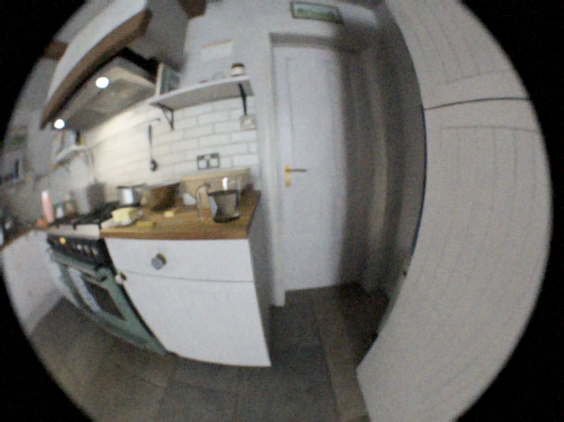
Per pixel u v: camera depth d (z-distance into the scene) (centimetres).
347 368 62.7
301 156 111.1
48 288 48.2
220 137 90.3
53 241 39.2
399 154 93.7
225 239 41.3
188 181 54.8
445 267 22.0
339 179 114.0
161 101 67.1
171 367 61.1
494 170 9.9
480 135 11.4
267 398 50.5
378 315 95.9
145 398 32.0
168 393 42.3
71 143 65.7
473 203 15.6
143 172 93.9
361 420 27.2
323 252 129.0
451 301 18.0
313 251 130.0
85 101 42.8
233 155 93.7
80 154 85.1
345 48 82.1
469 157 15.3
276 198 99.5
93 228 46.6
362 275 131.3
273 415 39.9
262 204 101.9
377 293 118.2
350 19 64.5
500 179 8.7
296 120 104.6
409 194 93.4
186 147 91.1
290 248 127.4
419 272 30.3
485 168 11.9
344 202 119.9
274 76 94.4
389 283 112.0
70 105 34.5
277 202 99.8
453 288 18.5
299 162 112.2
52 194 92.5
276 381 61.2
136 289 49.8
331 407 40.6
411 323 28.8
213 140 90.6
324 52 88.0
